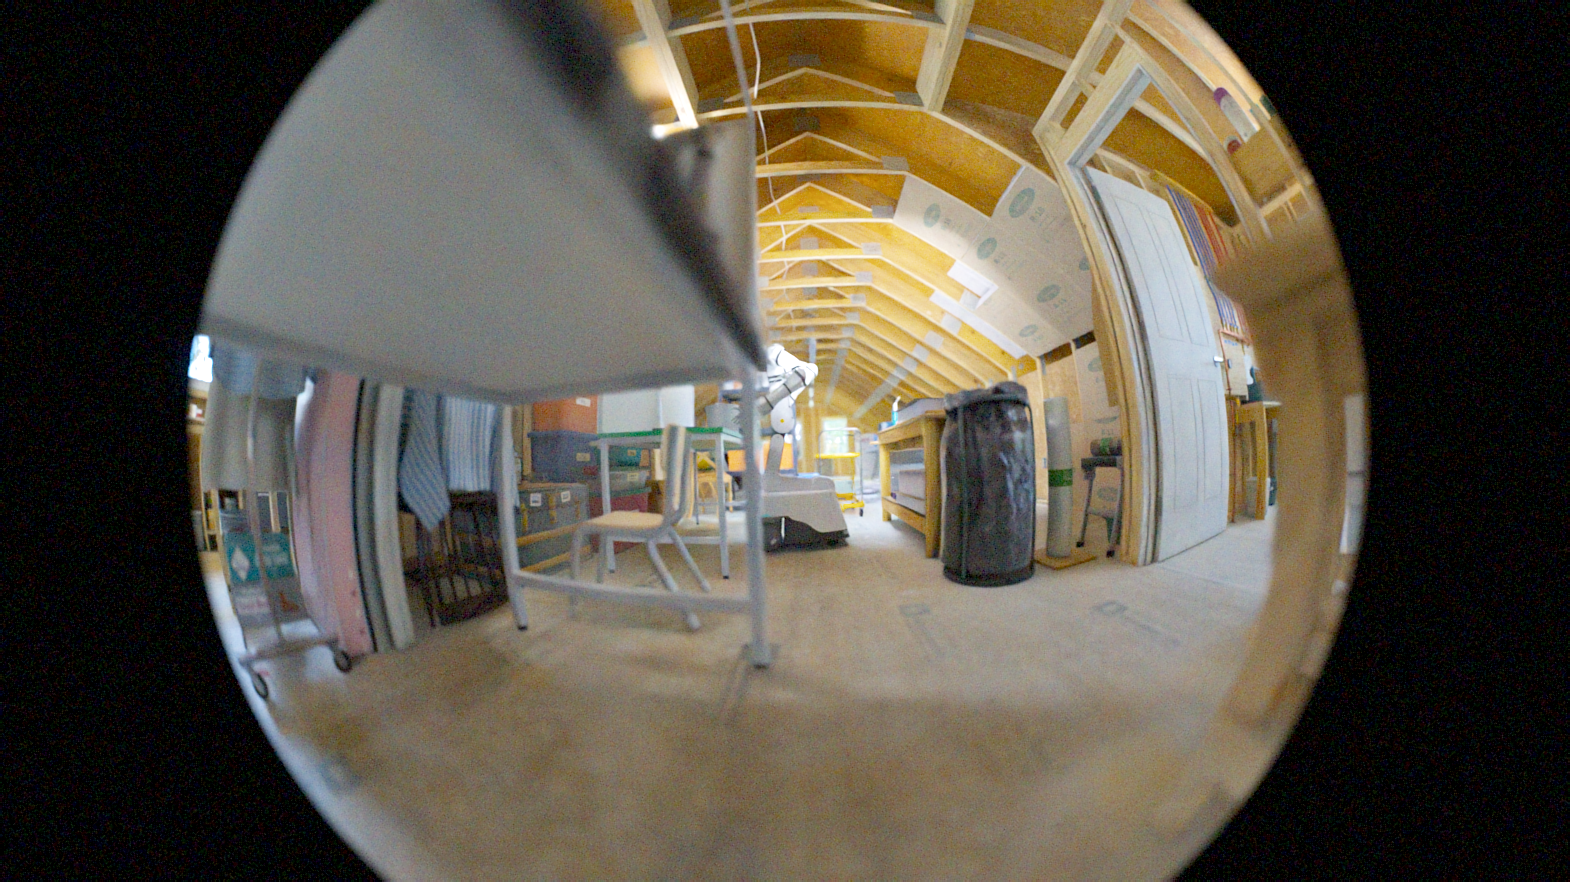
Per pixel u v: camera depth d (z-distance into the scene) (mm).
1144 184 1275
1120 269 1126
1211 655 329
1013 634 899
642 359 860
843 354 6894
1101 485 2188
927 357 4959
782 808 403
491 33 61
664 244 353
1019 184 1551
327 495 455
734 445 3206
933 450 1945
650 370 968
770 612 1345
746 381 965
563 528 1802
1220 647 323
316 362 323
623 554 2273
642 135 200
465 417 1055
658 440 1858
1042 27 657
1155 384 1062
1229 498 1064
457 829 156
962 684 715
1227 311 1074
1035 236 1836
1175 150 923
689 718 672
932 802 367
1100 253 1193
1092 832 150
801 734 617
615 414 2086
